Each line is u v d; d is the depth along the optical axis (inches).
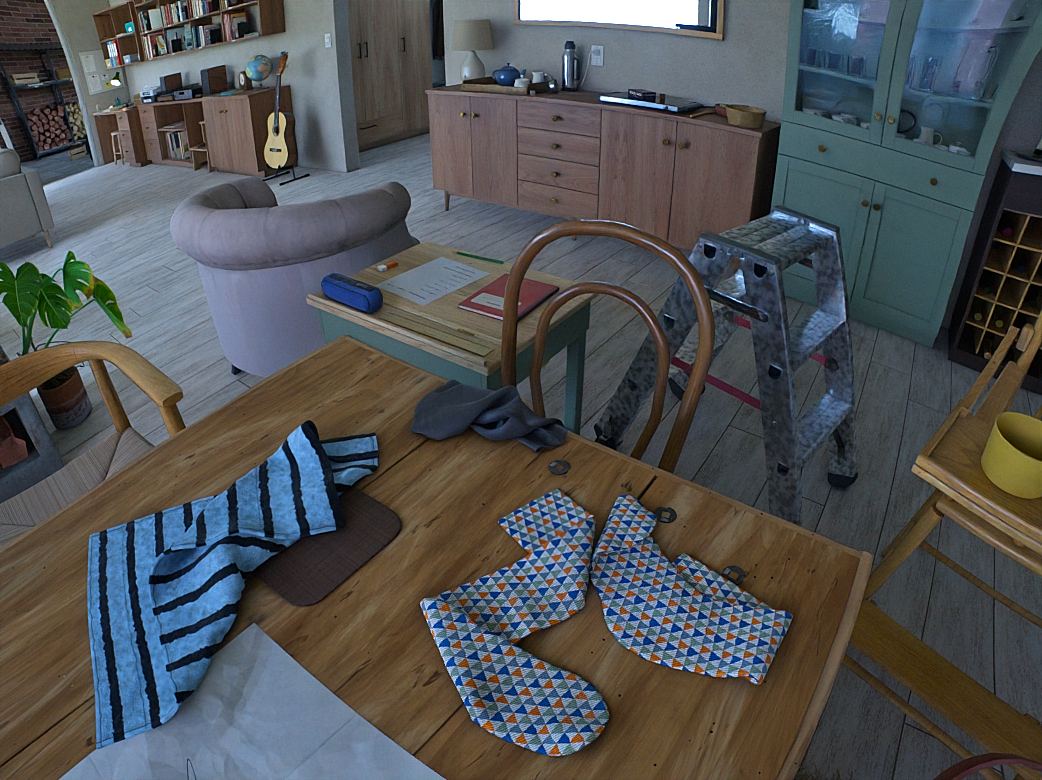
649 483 27.91
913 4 70.14
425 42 214.79
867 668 47.71
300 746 17.23
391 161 199.73
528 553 24.54
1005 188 73.50
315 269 69.56
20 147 330.28
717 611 21.42
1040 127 77.25
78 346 44.63
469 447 30.10
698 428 79.08
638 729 17.90
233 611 21.18
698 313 37.35
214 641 19.97
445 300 59.26
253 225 62.64
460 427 30.42
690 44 108.78
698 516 25.93
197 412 83.33
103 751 16.08
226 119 188.32
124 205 186.96
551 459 29.31
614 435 73.93
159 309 112.44
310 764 16.71
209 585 21.88
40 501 43.55
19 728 16.52
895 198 86.80
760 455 74.23
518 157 128.53
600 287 41.14
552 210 130.25
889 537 61.09
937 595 53.33
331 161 191.86
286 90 185.66
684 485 27.59
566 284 61.86
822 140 90.41
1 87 310.77
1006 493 25.61
